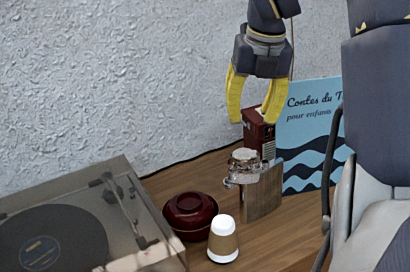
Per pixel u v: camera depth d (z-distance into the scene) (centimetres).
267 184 88.0
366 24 23.4
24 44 77.7
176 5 91.1
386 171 21.1
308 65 120.9
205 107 109.9
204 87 106.5
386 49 21.0
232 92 68.9
